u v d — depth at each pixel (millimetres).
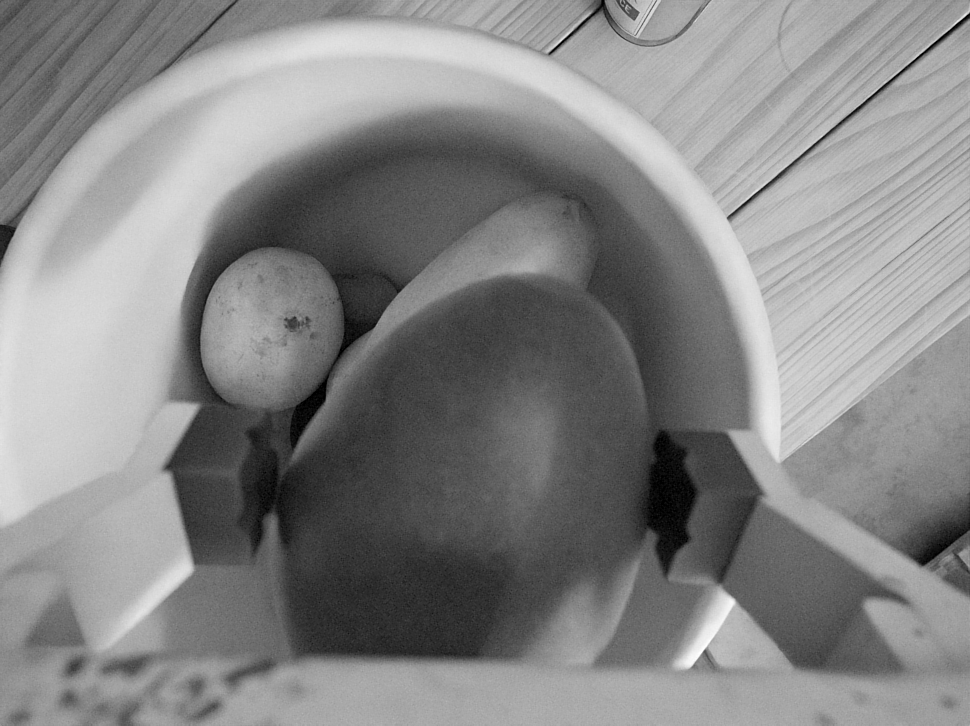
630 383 90
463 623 77
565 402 81
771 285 402
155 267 234
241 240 312
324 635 82
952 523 1309
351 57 157
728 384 179
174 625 211
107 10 385
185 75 155
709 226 158
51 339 184
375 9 383
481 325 85
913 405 1277
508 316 86
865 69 383
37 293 170
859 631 68
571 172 239
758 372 163
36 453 182
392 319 209
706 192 160
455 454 78
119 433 230
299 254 273
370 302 330
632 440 87
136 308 233
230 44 155
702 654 963
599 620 86
